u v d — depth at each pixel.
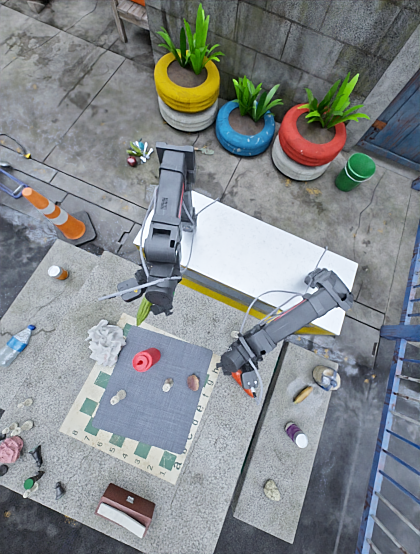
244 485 0.928
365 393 1.480
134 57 2.027
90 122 1.812
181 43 1.479
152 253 0.403
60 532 1.168
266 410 1.015
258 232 0.921
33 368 0.709
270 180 1.829
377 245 1.768
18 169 1.653
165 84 1.567
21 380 0.949
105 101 1.877
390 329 1.515
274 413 1.006
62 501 0.634
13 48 1.928
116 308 0.777
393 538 1.039
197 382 0.699
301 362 1.072
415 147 1.769
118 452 0.674
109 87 1.917
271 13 1.384
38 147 1.713
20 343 0.962
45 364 0.715
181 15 1.576
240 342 0.609
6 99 1.794
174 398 0.722
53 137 1.747
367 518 1.173
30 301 1.030
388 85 1.462
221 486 0.677
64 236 1.537
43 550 1.145
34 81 1.862
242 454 0.702
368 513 1.179
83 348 0.737
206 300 0.812
